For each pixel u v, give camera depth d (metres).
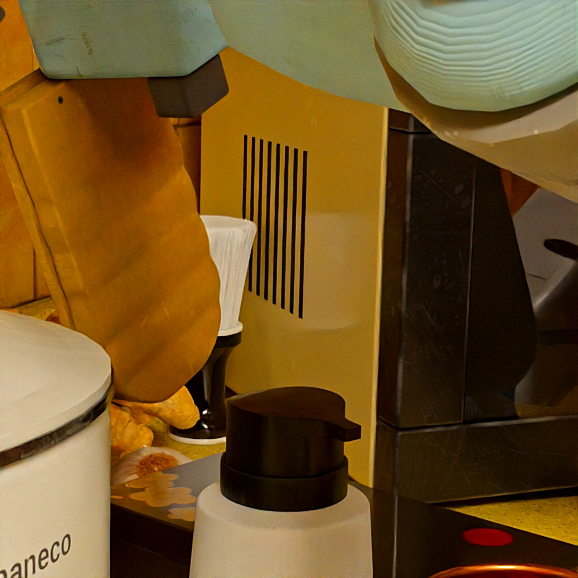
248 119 1.069
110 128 0.663
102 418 0.452
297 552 0.537
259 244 1.060
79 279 0.654
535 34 0.227
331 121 0.933
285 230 1.012
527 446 0.905
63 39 0.620
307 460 0.543
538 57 0.227
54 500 0.411
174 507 0.756
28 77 0.641
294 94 0.987
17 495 0.394
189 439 1.039
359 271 0.905
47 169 0.632
